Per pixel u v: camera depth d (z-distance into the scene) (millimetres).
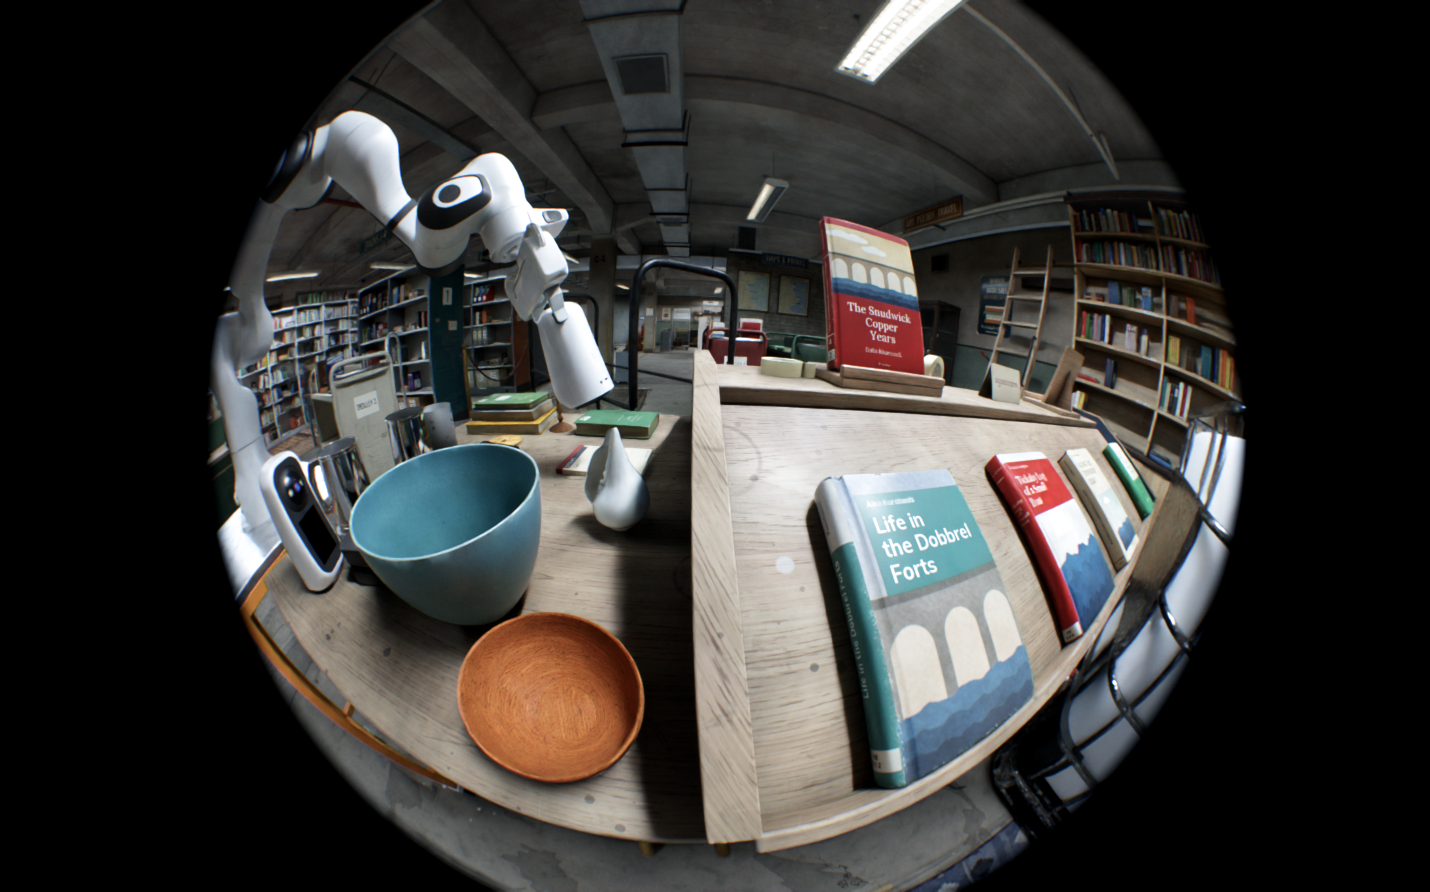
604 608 226
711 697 91
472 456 243
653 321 10810
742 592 163
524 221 291
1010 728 54
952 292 2910
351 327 2691
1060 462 275
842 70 775
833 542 174
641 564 288
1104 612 80
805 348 2160
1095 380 1064
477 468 247
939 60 545
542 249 276
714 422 220
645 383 5388
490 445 247
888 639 120
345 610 85
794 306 5817
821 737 97
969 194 1875
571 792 67
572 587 242
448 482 227
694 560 140
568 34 559
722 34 810
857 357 363
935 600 133
